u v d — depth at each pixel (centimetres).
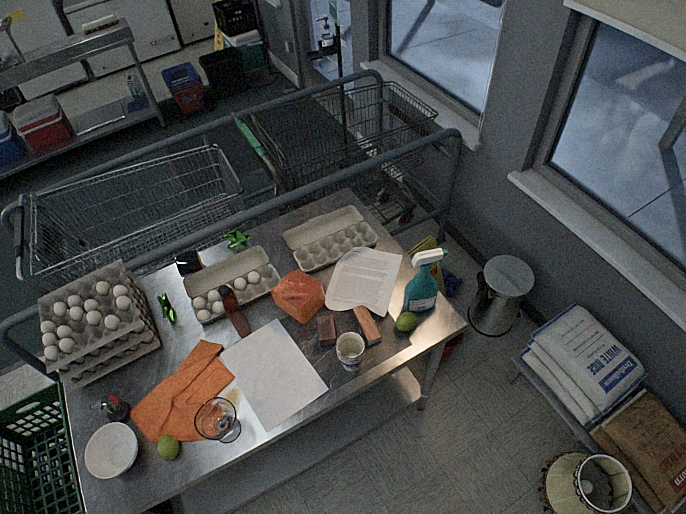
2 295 253.8
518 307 197.7
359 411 174.8
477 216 230.6
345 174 176.1
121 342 117.1
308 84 389.0
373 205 260.8
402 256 144.3
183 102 369.2
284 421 110.5
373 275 139.7
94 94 422.3
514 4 145.7
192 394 115.3
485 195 215.9
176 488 100.2
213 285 140.0
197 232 158.2
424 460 182.2
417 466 180.7
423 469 179.7
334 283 138.5
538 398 196.4
